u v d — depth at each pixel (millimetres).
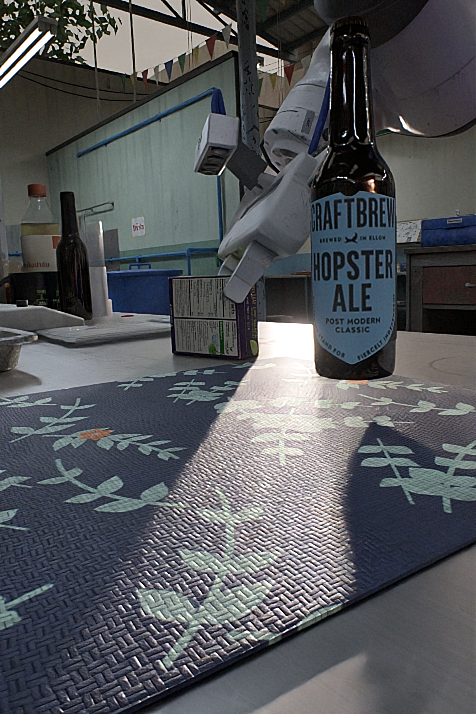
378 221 324
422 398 290
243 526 153
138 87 6268
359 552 136
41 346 602
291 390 322
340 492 173
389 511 158
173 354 500
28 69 5441
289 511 161
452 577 126
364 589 120
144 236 4311
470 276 1639
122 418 275
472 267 1630
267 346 527
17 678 97
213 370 399
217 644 104
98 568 133
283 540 144
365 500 166
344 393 309
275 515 159
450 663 98
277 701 92
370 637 107
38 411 296
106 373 416
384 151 6472
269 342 555
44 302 951
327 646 105
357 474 187
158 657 101
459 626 109
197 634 107
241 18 3154
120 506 169
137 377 394
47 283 951
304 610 113
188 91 3629
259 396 311
